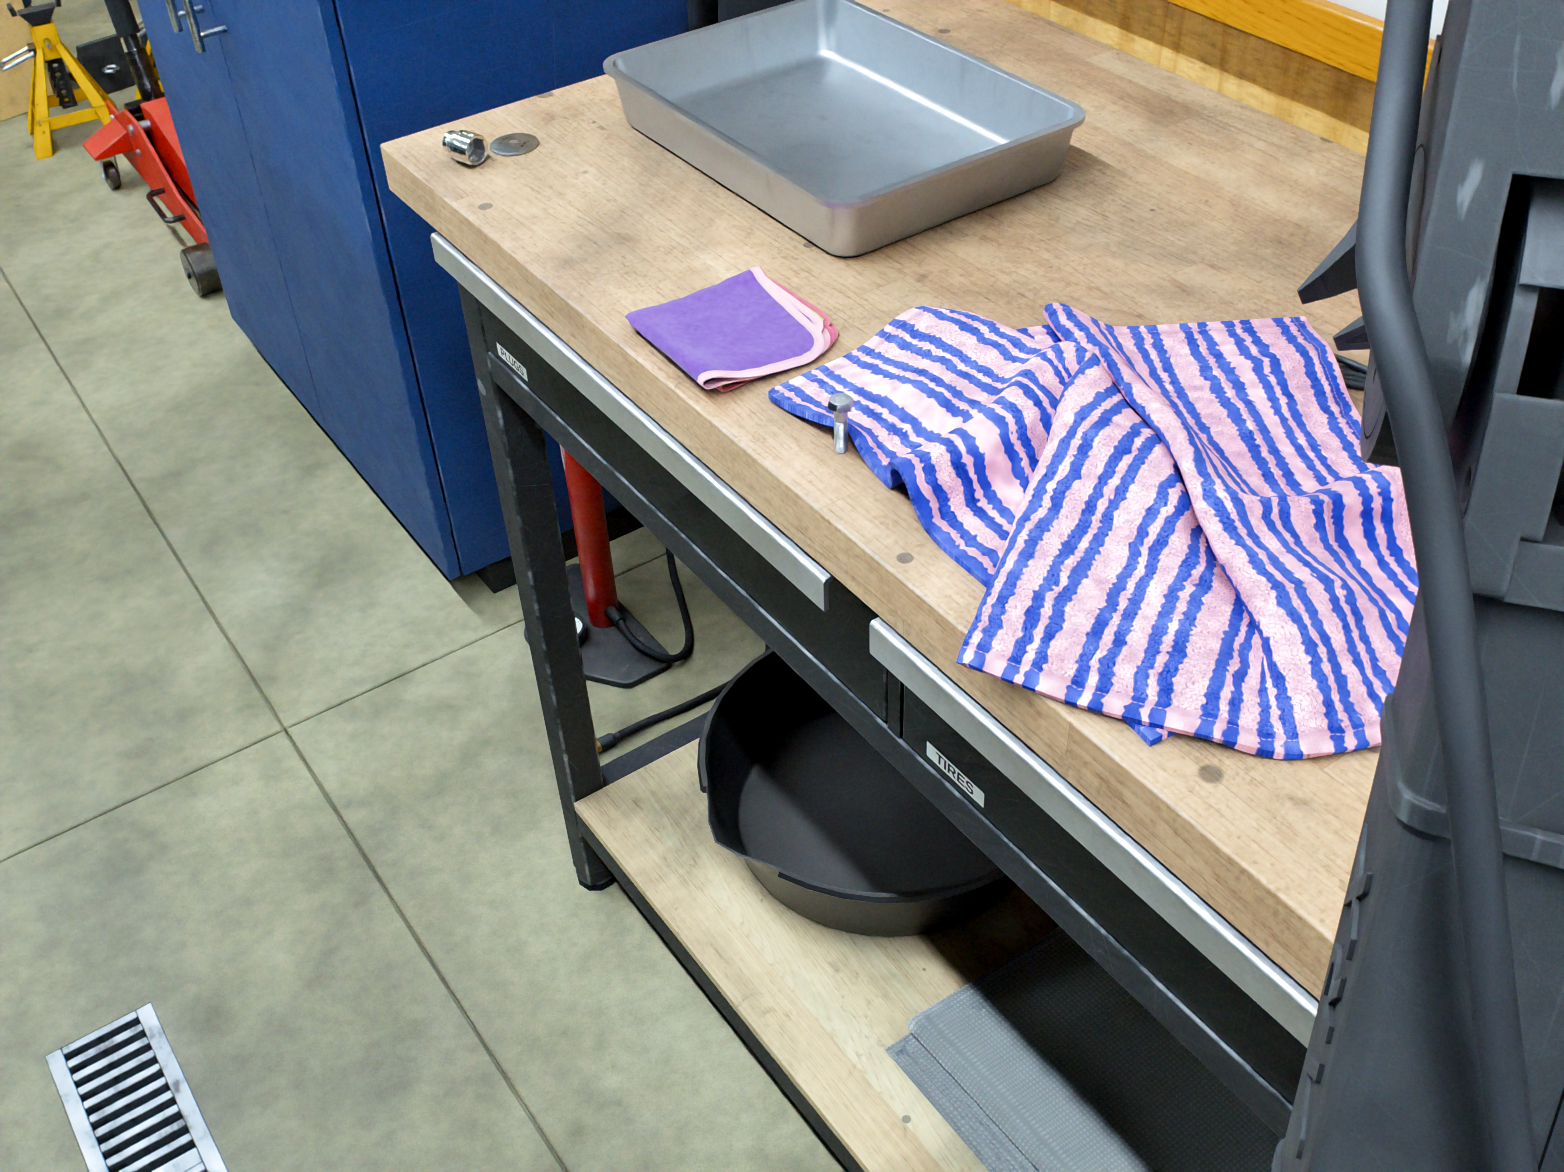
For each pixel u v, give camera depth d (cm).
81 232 307.1
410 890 178.9
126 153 322.4
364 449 221.7
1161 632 72.8
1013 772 77.0
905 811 163.5
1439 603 22.9
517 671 205.8
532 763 193.2
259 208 216.3
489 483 205.5
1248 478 81.9
